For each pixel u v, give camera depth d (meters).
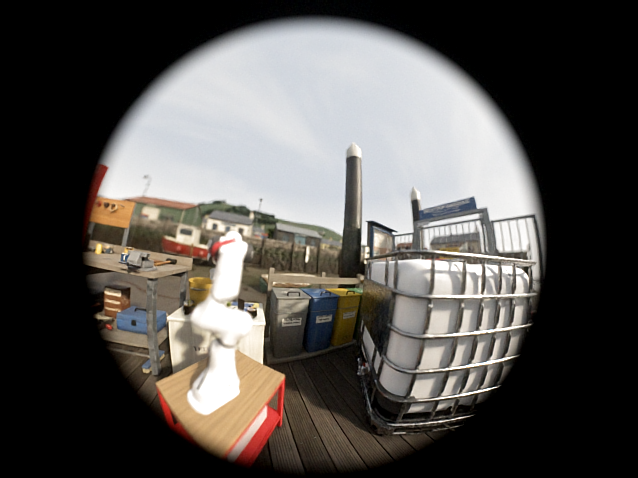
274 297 1.179
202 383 0.291
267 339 1.320
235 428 0.214
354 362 1.096
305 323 1.193
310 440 0.377
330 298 1.323
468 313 0.445
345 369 0.994
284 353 1.067
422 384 0.427
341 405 0.614
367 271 1.356
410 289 0.566
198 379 0.302
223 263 0.431
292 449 0.322
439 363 0.432
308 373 0.925
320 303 1.267
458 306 0.466
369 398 0.587
